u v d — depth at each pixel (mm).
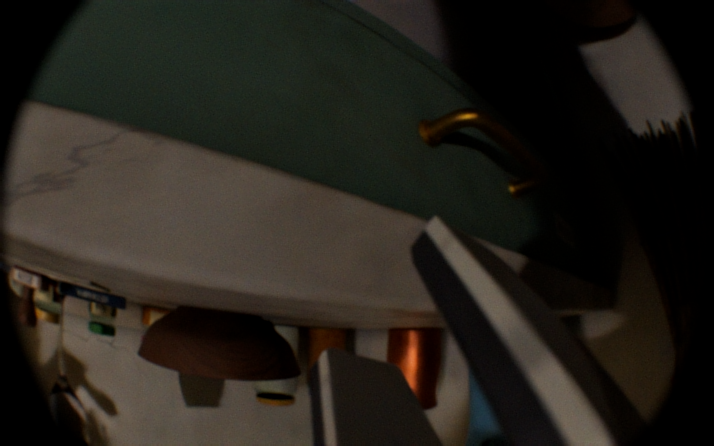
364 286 97
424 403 506
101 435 457
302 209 90
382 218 108
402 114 177
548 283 197
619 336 395
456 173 198
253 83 121
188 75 103
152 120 92
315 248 90
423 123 182
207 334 196
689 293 254
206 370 179
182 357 180
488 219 212
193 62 105
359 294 96
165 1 98
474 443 357
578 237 393
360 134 152
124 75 85
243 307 144
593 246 437
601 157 487
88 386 487
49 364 426
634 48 405
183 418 624
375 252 103
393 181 159
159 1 96
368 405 55
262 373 199
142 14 90
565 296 221
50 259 64
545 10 604
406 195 162
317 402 55
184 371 174
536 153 335
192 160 73
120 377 554
